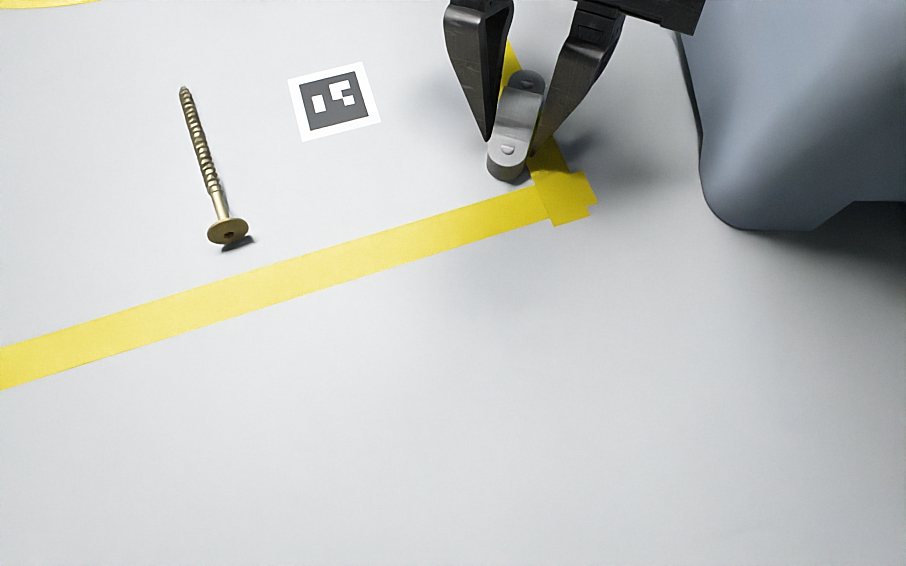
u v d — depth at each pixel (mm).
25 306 280
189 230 299
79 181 311
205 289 286
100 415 259
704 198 312
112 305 281
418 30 360
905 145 216
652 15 231
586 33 244
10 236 296
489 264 294
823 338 280
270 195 309
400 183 313
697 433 260
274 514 244
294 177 314
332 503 246
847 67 190
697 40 315
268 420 260
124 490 246
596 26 240
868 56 182
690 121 334
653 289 290
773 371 273
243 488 248
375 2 369
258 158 319
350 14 365
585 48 243
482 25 260
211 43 354
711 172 300
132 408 261
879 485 252
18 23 358
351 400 265
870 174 238
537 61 351
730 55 273
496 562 237
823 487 251
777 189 258
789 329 282
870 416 264
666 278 292
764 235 303
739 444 258
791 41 218
